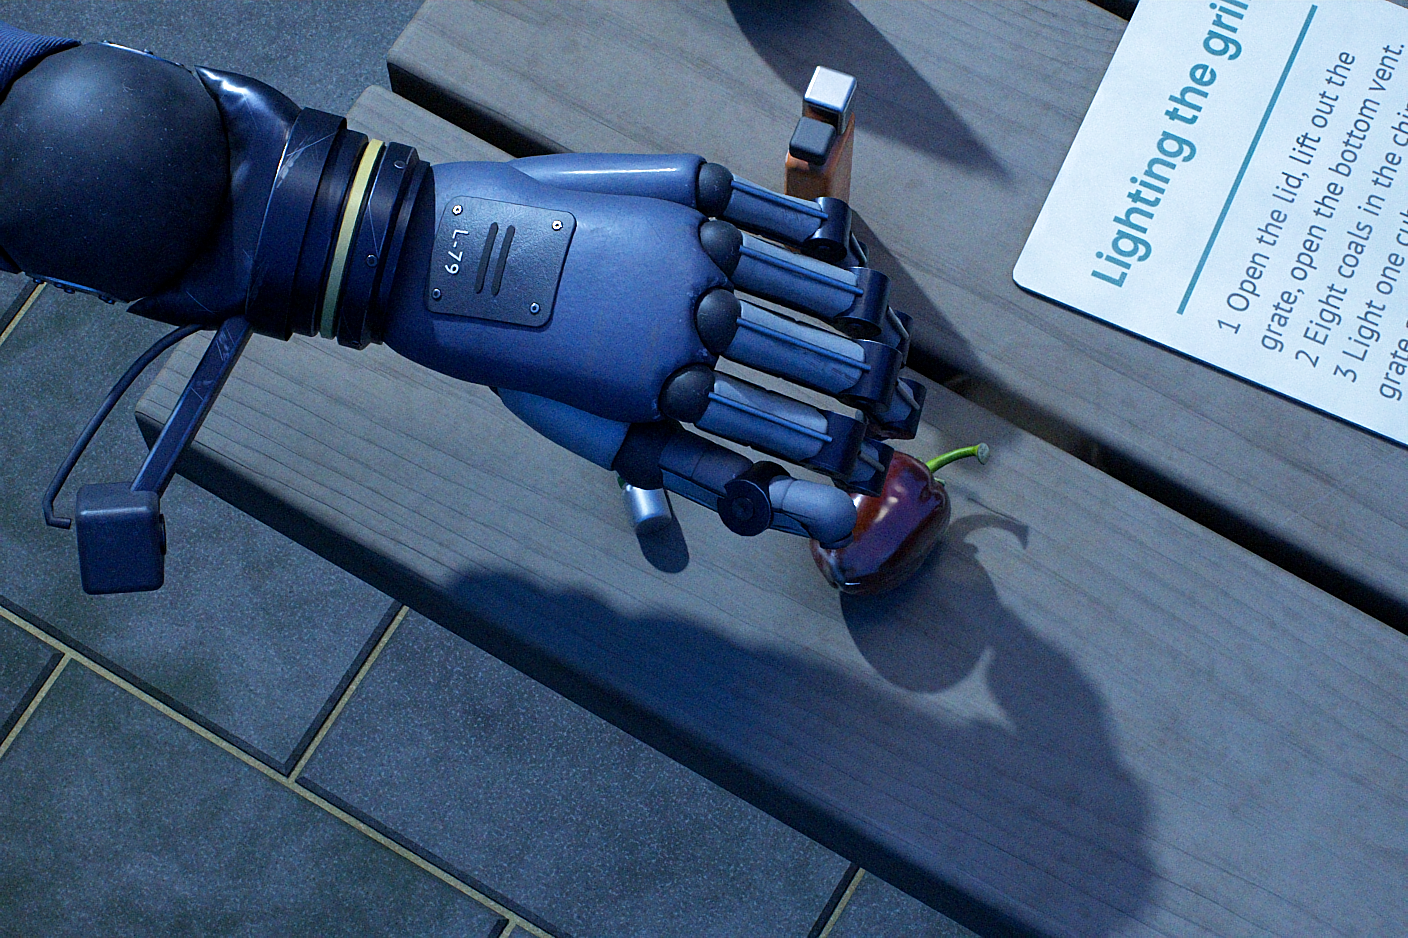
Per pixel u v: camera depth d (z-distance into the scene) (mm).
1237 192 995
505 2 1026
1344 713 929
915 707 930
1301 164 998
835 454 847
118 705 1719
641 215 845
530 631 941
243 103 861
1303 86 1010
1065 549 950
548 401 852
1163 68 1012
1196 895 907
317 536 969
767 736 927
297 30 1886
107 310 1813
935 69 1015
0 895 1677
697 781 1700
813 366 847
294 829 1691
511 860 1683
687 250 838
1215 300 980
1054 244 988
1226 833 915
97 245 843
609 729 1712
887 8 1024
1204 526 955
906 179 1000
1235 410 967
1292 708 929
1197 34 1017
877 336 873
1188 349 973
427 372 974
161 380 974
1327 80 1010
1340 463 960
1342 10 1021
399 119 1010
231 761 1706
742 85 1013
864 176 1000
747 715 930
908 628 940
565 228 846
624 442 854
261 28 1886
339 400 971
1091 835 915
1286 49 1015
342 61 1877
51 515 851
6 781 1702
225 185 862
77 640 1734
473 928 1669
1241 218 991
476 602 945
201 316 861
